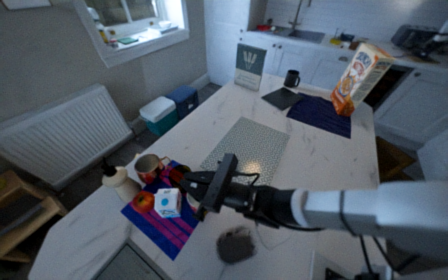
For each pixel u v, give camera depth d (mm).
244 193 318
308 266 419
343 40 1823
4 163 1110
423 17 1611
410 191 150
